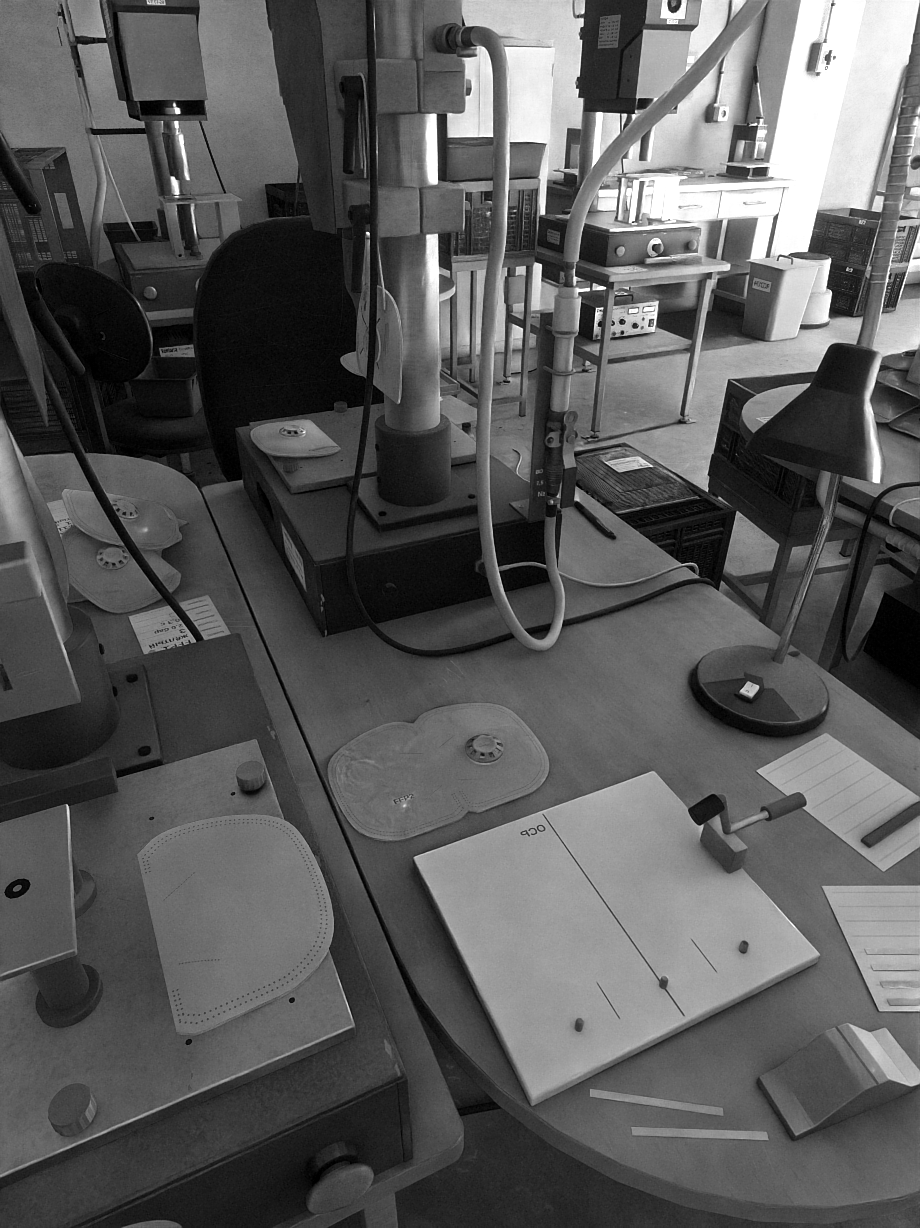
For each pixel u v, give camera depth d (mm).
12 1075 433
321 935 499
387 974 616
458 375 4275
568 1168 1151
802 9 4456
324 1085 444
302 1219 483
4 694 427
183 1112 432
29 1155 401
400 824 738
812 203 5159
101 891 531
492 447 1508
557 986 596
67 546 1053
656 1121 529
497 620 1023
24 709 437
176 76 2344
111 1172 408
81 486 1359
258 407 1594
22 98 3484
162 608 1042
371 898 679
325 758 813
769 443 690
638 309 3515
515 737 834
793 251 5295
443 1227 1092
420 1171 515
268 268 1489
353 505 923
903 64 5225
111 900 526
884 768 803
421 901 671
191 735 682
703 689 880
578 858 694
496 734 838
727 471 2245
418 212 829
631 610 1043
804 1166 508
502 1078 552
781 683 879
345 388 1658
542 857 695
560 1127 526
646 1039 563
